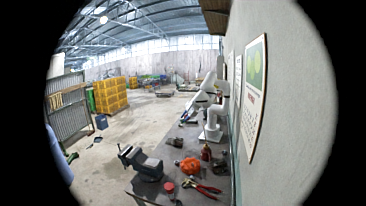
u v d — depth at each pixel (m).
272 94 0.255
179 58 10.419
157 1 4.971
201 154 0.825
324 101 0.080
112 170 1.654
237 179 0.534
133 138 2.706
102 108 3.885
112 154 2.062
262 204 0.192
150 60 11.039
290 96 0.171
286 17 0.132
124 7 4.845
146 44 10.825
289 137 0.164
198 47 10.024
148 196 0.525
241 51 0.638
